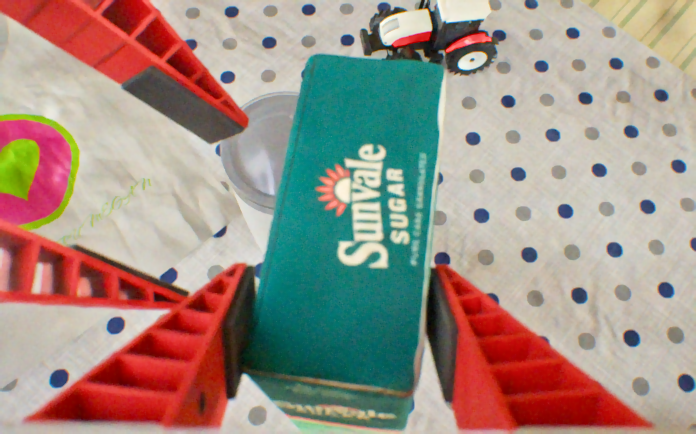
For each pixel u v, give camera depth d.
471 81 0.647
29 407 0.505
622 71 0.662
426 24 0.592
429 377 0.530
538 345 0.107
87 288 0.145
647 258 0.582
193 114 0.167
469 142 0.619
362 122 0.149
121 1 0.153
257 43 0.651
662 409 0.530
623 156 0.622
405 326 0.124
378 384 0.120
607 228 0.591
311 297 0.128
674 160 0.623
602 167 0.616
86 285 0.146
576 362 0.542
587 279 0.571
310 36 0.658
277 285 0.130
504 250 0.578
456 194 0.597
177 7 0.663
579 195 0.603
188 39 0.649
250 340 0.125
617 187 0.609
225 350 0.117
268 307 0.128
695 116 0.645
